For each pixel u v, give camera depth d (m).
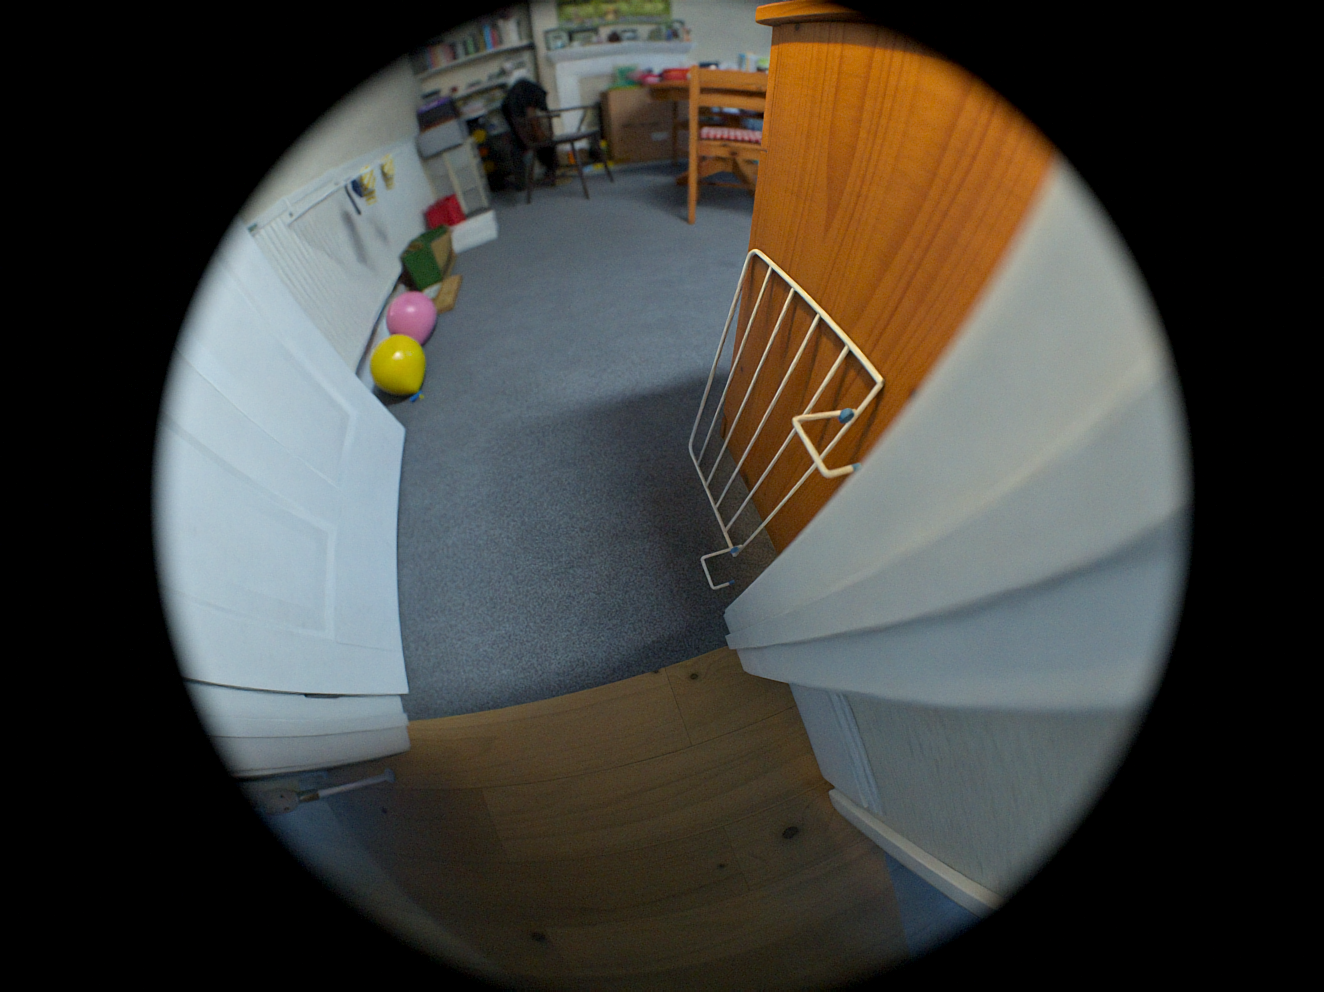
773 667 0.416
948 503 0.107
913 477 0.123
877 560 0.162
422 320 0.999
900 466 0.129
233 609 0.231
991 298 0.066
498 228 1.601
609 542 0.750
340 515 0.545
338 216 0.627
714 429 0.873
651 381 0.947
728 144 1.054
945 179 0.131
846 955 0.286
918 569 0.117
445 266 1.290
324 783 0.439
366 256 0.852
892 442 0.136
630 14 0.960
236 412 0.276
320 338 0.508
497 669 0.629
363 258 0.834
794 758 0.550
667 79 1.052
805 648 0.292
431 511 0.786
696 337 1.029
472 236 1.443
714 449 0.847
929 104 0.097
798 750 0.557
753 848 0.466
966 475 0.095
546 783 0.530
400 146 0.944
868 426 0.341
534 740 0.569
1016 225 0.105
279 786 0.221
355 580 0.545
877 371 0.297
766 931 0.358
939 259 0.177
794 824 0.485
